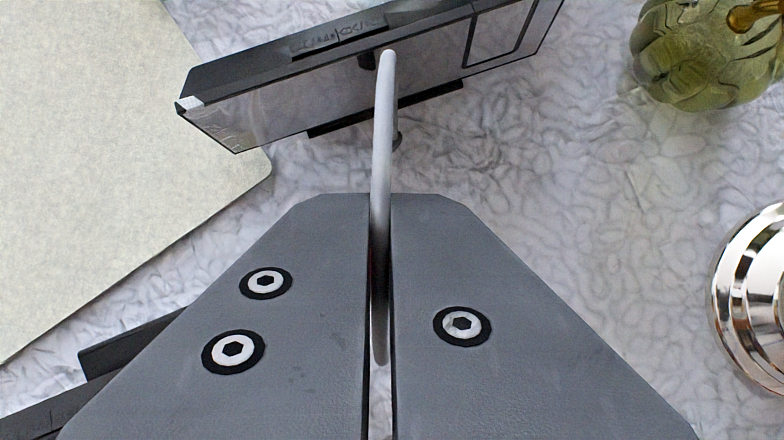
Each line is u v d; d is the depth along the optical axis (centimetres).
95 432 6.0
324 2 34.2
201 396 6.5
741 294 31.0
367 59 25.2
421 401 6.4
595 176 33.3
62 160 33.7
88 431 6.0
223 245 33.7
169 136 33.6
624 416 6.3
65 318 33.5
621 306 33.0
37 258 33.5
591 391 6.6
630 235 33.1
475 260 9.0
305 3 34.2
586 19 33.7
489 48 28.7
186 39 34.2
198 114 25.1
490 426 6.1
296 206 10.6
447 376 6.7
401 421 6.1
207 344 7.2
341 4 34.1
